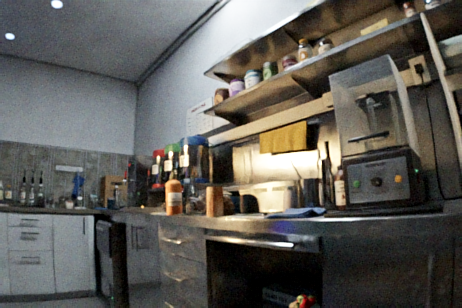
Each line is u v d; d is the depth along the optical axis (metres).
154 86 3.093
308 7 1.050
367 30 0.882
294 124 1.320
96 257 2.839
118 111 3.353
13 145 2.395
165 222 1.142
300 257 1.240
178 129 2.449
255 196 1.167
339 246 0.541
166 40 2.637
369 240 0.486
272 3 1.592
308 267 1.193
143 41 2.617
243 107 1.560
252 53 1.450
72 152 2.869
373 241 0.478
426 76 0.781
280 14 1.527
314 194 0.866
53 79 2.792
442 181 0.757
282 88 1.293
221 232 0.884
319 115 1.258
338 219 0.517
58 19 2.036
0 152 2.277
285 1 1.497
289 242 0.656
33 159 2.531
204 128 2.081
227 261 0.990
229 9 1.993
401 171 0.597
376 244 0.471
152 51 2.830
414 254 0.403
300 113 1.322
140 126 3.322
